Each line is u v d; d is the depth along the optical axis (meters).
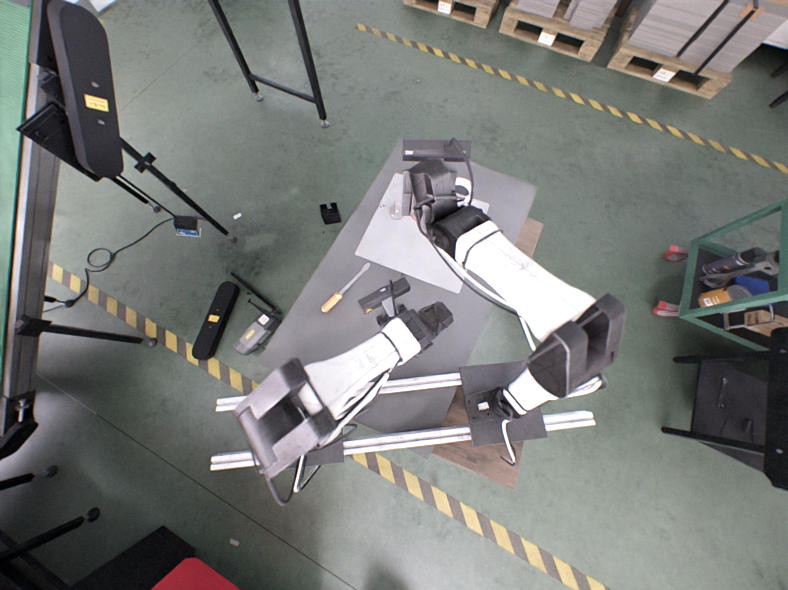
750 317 1.254
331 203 1.503
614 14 2.251
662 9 1.726
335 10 2.250
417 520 1.126
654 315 1.415
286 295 1.442
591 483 1.171
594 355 0.315
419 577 1.066
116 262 1.500
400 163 0.949
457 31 2.167
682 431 1.154
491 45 2.113
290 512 1.133
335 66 2.026
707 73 1.831
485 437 0.640
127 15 2.220
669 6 1.703
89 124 0.759
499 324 1.396
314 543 1.100
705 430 1.121
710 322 1.269
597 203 1.639
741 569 1.077
